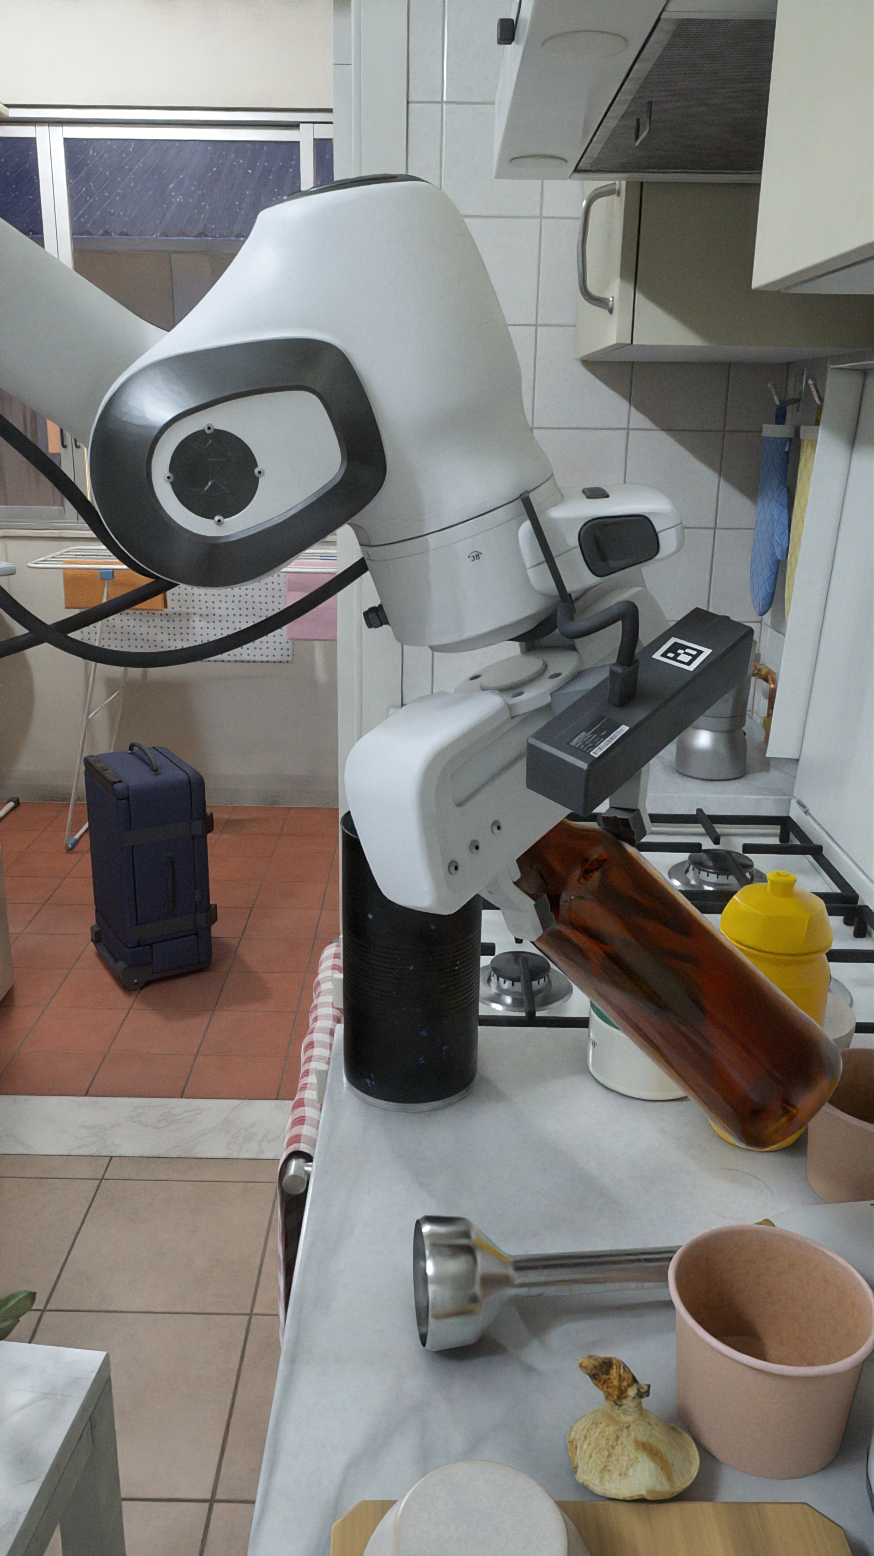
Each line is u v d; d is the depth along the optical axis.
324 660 4.032
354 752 0.490
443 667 1.928
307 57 3.480
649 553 0.470
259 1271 1.930
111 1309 1.842
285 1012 2.758
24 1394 0.647
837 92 0.604
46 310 0.506
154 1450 1.594
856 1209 0.638
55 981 2.889
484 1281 0.587
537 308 1.761
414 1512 0.446
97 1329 1.801
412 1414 0.569
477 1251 0.593
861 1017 1.055
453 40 1.654
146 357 0.432
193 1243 1.990
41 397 0.522
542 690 0.496
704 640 0.490
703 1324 0.603
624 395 1.796
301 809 4.163
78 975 2.922
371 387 0.435
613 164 1.223
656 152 1.164
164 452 0.419
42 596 3.976
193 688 4.067
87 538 3.915
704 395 1.795
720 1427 0.540
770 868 1.401
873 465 1.302
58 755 4.146
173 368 0.421
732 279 1.329
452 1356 0.604
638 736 0.450
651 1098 0.829
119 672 4.053
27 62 3.492
